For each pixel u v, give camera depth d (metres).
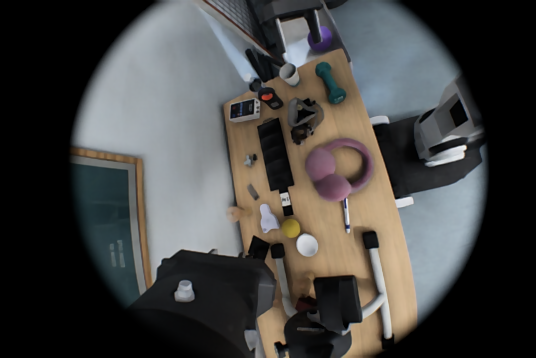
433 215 1.075
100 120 0.418
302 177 0.713
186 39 0.816
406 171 1.036
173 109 0.661
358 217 0.613
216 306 0.093
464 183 1.011
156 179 0.536
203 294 0.097
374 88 1.318
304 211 0.695
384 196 0.586
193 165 0.685
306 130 0.690
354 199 0.625
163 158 0.576
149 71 0.593
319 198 0.676
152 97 0.586
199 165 0.713
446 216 1.040
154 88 0.601
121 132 0.468
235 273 0.162
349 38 1.437
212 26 1.073
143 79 0.565
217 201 0.749
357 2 1.432
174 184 0.590
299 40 1.325
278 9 0.283
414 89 1.196
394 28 1.282
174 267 0.153
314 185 0.690
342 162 0.656
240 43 1.415
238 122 0.880
